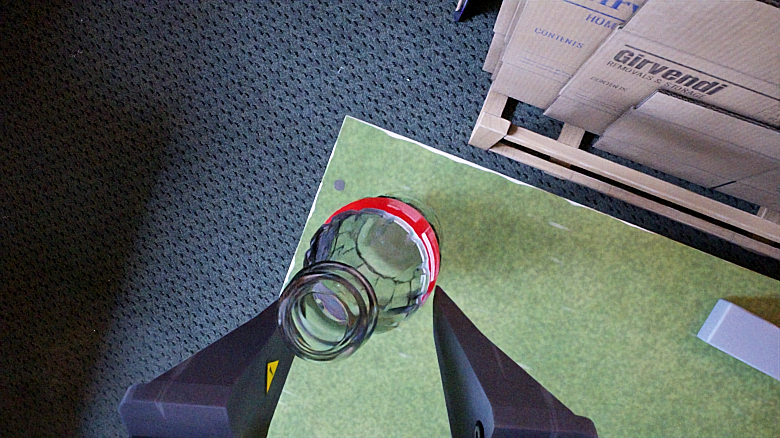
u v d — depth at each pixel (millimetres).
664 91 658
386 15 984
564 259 276
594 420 280
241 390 134
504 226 279
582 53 674
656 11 510
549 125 960
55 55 1081
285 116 1025
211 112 1045
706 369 270
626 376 276
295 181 1033
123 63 1062
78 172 1094
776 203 858
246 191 1048
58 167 1100
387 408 295
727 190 889
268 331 155
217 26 1030
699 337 266
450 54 974
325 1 997
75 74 1078
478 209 280
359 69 999
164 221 1077
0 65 1100
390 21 984
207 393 125
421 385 291
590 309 276
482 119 655
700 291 268
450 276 285
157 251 1084
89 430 1140
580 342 278
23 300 1136
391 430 296
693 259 267
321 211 291
